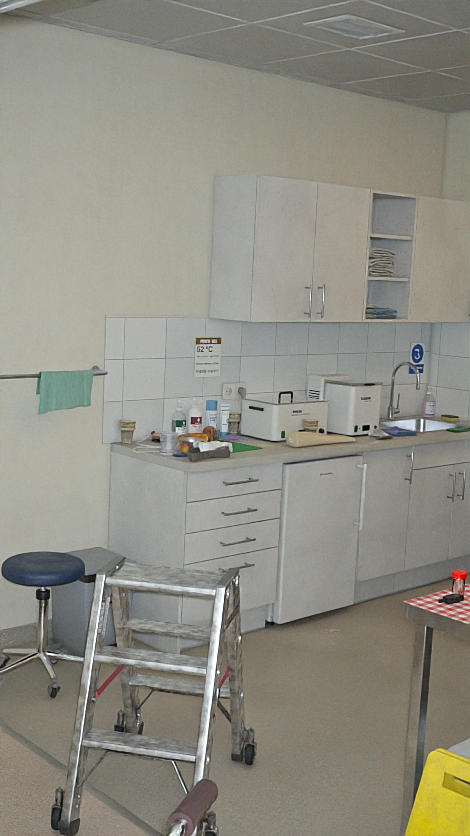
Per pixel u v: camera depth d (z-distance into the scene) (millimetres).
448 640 5035
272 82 5290
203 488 4601
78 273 4672
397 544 5595
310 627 5130
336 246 5291
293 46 4643
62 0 4022
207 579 3303
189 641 4760
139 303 4922
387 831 3267
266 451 4883
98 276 4746
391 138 5953
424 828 2467
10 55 4306
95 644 3223
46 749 3712
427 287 5831
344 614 5352
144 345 4968
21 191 4426
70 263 4637
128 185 4788
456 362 6314
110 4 4048
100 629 3260
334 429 5492
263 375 5523
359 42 4503
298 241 5106
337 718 4086
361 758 3755
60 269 4607
